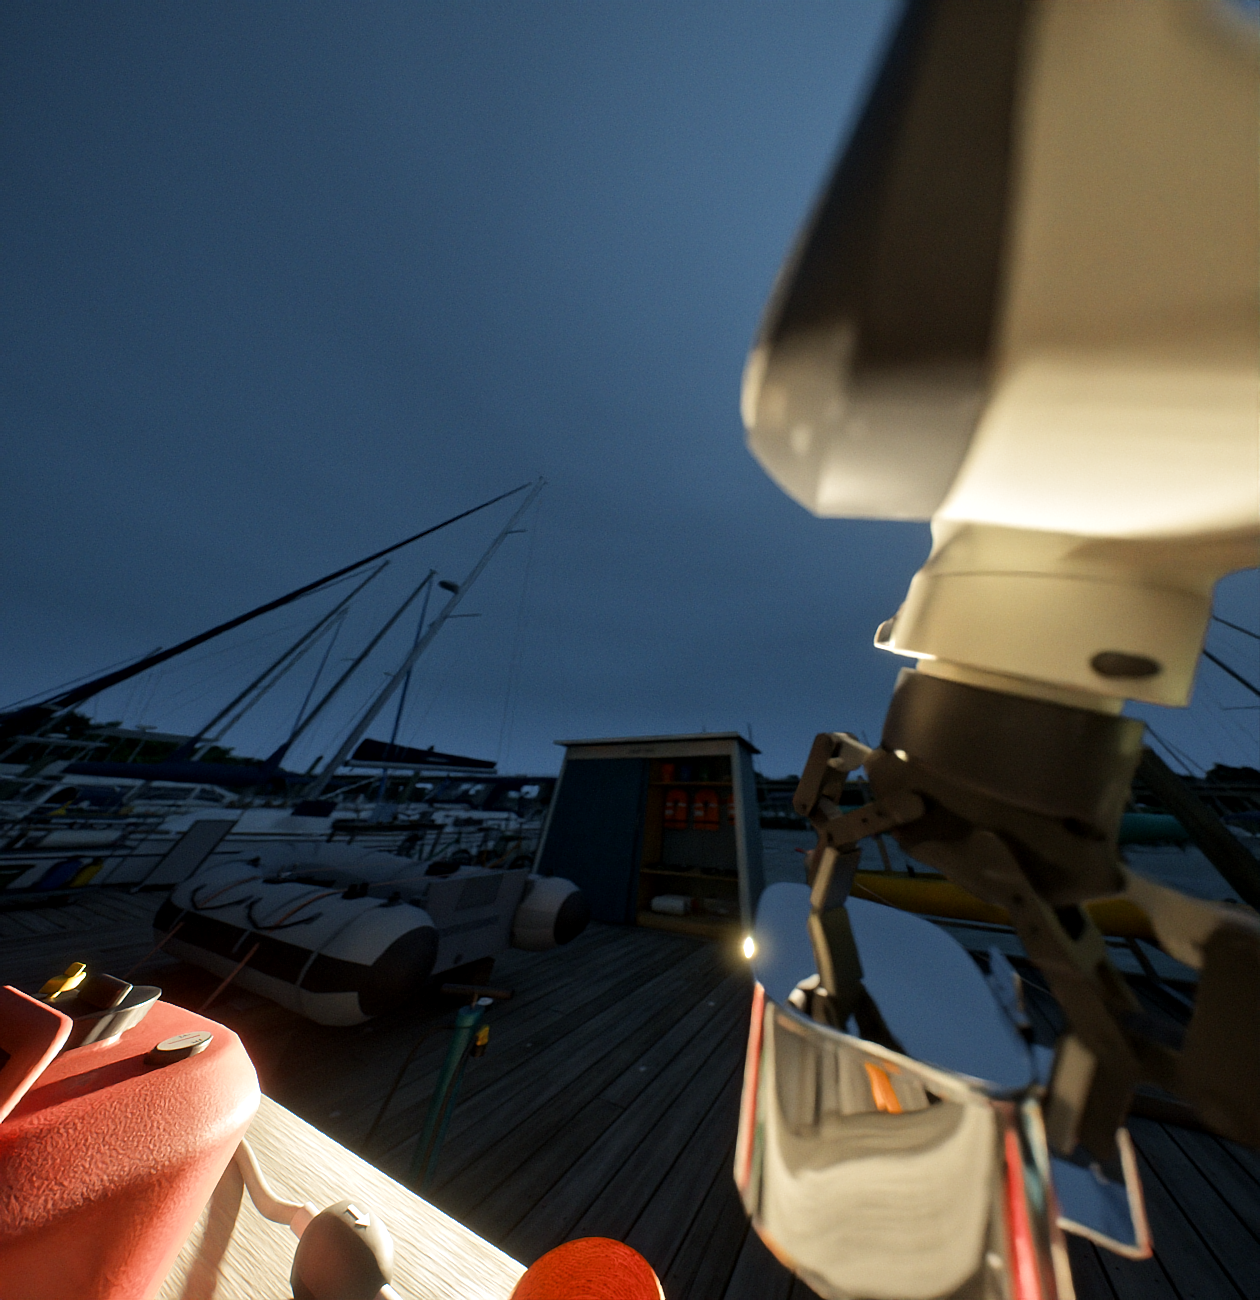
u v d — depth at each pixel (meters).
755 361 0.083
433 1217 0.357
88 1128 0.259
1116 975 0.113
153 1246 0.255
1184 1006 2.281
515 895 2.236
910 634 0.154
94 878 4.492
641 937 3.259
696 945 3.098
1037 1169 0.096
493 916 2.087
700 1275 0.903
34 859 4.331
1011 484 0.075
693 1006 2.141
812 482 0.089
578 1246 0.298
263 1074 1.435
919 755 0.137
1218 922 0.094
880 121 0.052
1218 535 0.077
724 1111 1.398
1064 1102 0.103
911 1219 0.095
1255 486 0.062
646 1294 0.275
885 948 0.151
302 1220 0.329
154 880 4.264
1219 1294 0.899
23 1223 0.222
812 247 0.063
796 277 0.067
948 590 0.143
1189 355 0.051
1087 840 0.114
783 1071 0.114
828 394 0.067
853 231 0.055
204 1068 0.311
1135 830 2.733
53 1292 0.223
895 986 0.132
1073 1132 0.101
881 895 2.987
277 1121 0.457
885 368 0.061
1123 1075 0.099
